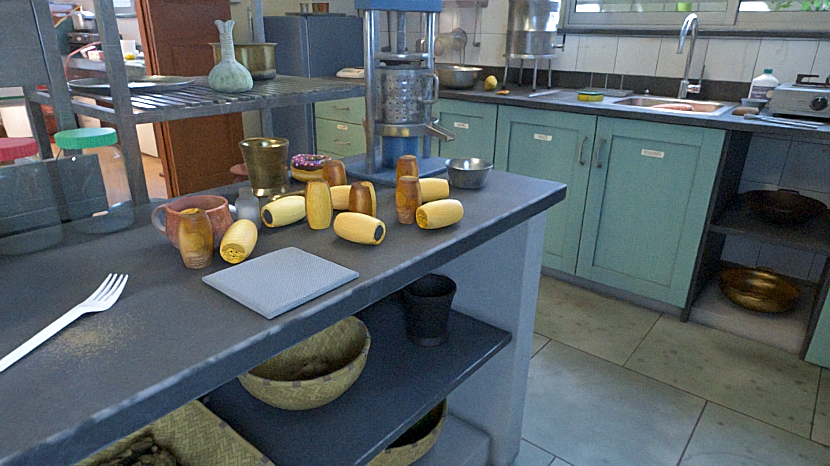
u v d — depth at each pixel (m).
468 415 1.482
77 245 0.827
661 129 2.031
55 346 0.569
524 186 1.166
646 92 2.478
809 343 1.932
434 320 1.211
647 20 2.591
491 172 1.275
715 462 1.497
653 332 2.134
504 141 2.487
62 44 5.926
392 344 1.243
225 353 0.564
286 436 0.961
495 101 2.440
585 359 1.955
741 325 2.092
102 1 0.889
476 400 1.445
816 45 2.127
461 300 1.376
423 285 1.290
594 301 2.372
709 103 2.297
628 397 1.756
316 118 3.299
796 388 1.810
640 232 2.204
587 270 2.401
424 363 1.175
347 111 3.105
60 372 0.527
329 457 0.916
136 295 0.678
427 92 1.195
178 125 3.264
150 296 0.676
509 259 1.241
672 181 2.067
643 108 2.120
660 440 1.574
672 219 2.107
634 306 2.334
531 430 1.606
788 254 2.394
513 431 1.432
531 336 1.360
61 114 0.901
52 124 5.250
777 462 1.500
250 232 0.785
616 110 2.103
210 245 0.749
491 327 1.319
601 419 1.655
